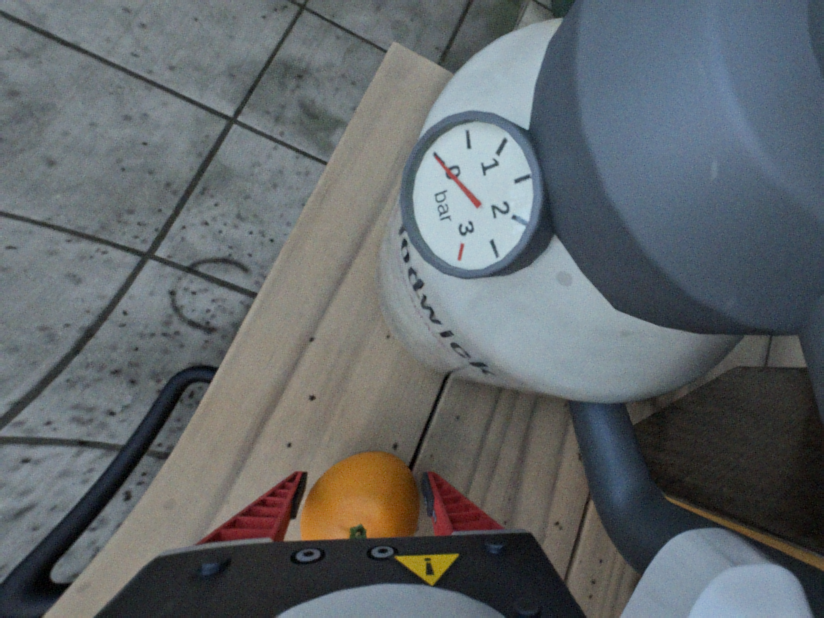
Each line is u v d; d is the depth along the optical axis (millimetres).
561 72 92
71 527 274
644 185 81
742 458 221
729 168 76
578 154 88
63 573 884
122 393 927
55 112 969
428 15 1268
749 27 75
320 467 248
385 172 283
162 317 964
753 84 74
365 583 123
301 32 1147
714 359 146
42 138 957
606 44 83
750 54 74
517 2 1369
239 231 1036
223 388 238
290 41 1135
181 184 1011
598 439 186
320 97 1138
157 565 128
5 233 920
